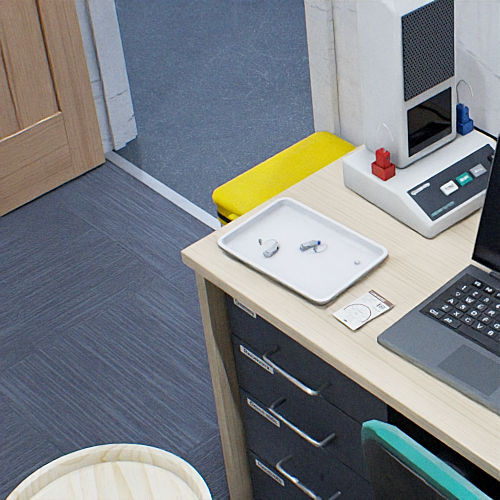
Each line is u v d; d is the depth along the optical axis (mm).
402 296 2247
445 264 2310
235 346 2475
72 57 3559
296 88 4097
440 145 2453
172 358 3205
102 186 3719
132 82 4119
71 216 3617
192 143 3876
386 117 2362
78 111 3647
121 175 3758
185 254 2330
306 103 4035
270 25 4381
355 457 2355
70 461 2285
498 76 2534
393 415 2226
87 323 3297
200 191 3703
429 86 2351
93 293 3381
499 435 2011
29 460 2961
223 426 2596
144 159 3816
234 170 3778
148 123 3952
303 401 2391
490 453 1984
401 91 2311
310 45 2875
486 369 2094
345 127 2946
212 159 3817
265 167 2833
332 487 2468
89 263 3469
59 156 3663
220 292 2415
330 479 2459
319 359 2282
